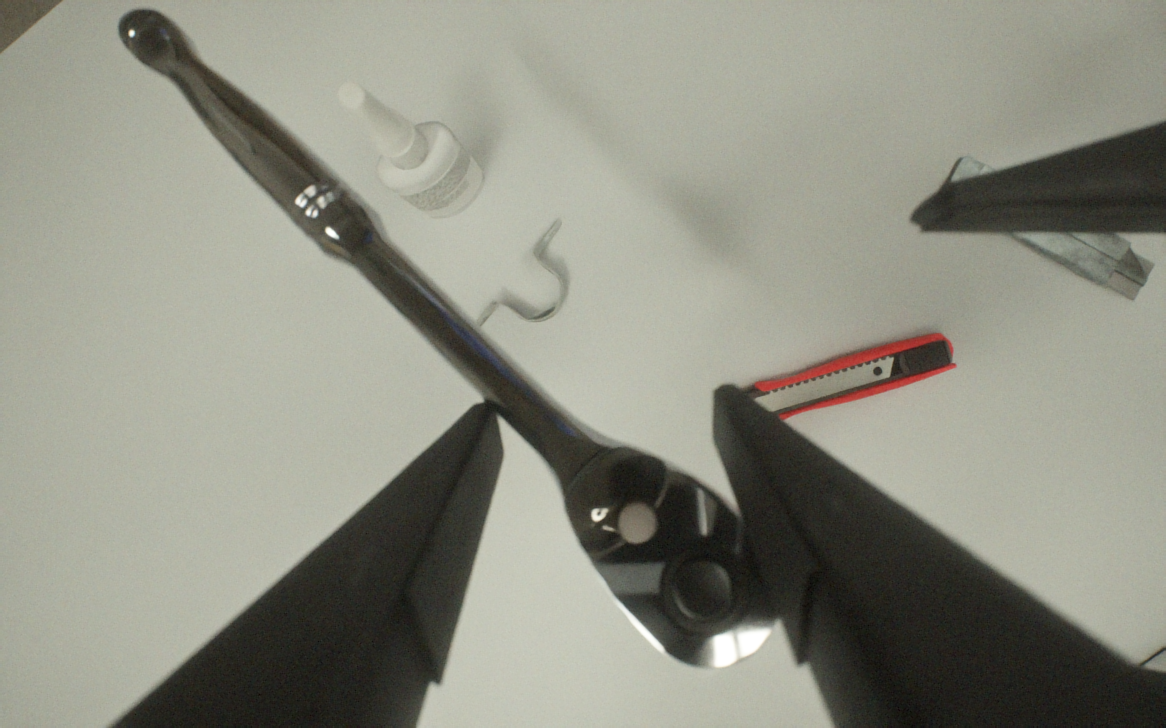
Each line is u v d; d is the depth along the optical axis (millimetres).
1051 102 285
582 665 308
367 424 308
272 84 303
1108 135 284
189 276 310
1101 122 284
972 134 287
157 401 314
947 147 288
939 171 289
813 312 294
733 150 293
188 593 317
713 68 292
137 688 321
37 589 322
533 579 307
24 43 309
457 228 302
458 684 312
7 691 325
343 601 55
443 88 299
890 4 286
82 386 315
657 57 293
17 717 325
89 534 319
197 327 311
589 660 308
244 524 314
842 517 61
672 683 306
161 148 308
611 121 296
